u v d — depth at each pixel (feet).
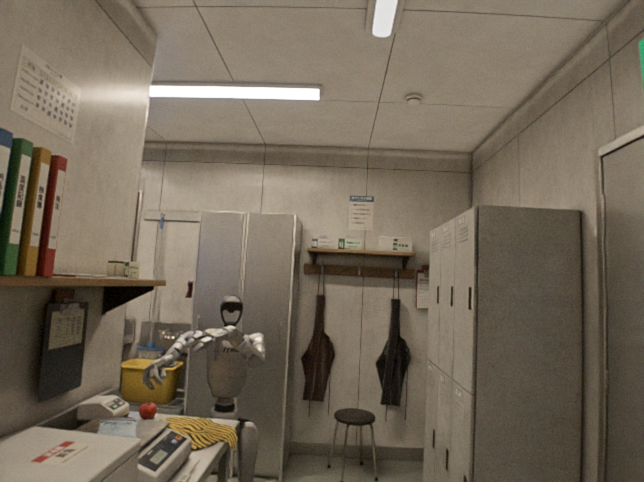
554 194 6.825
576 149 6.196
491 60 6.721
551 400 5.670
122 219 5.771
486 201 10.101
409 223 11.227
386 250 10.485
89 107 4.842
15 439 2.960
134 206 6.102
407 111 8.949
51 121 4.189
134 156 6.020
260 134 10.908
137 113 6.031
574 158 6.246
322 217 11.344
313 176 11.497
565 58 6.478
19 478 2.400
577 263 5.890
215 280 9.597
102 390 5.395
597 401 5.355
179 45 6.765
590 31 5.732
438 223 11.195
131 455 3.052
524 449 5.604
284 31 6.266
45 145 4.127
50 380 4.178
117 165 5.562
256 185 11.532
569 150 6.397
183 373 10.932
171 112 9.634
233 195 11.523
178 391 10.716
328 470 9.688
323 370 10.667
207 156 11.696
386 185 11.382
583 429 5.614
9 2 3.497
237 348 5.718
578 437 5.590
